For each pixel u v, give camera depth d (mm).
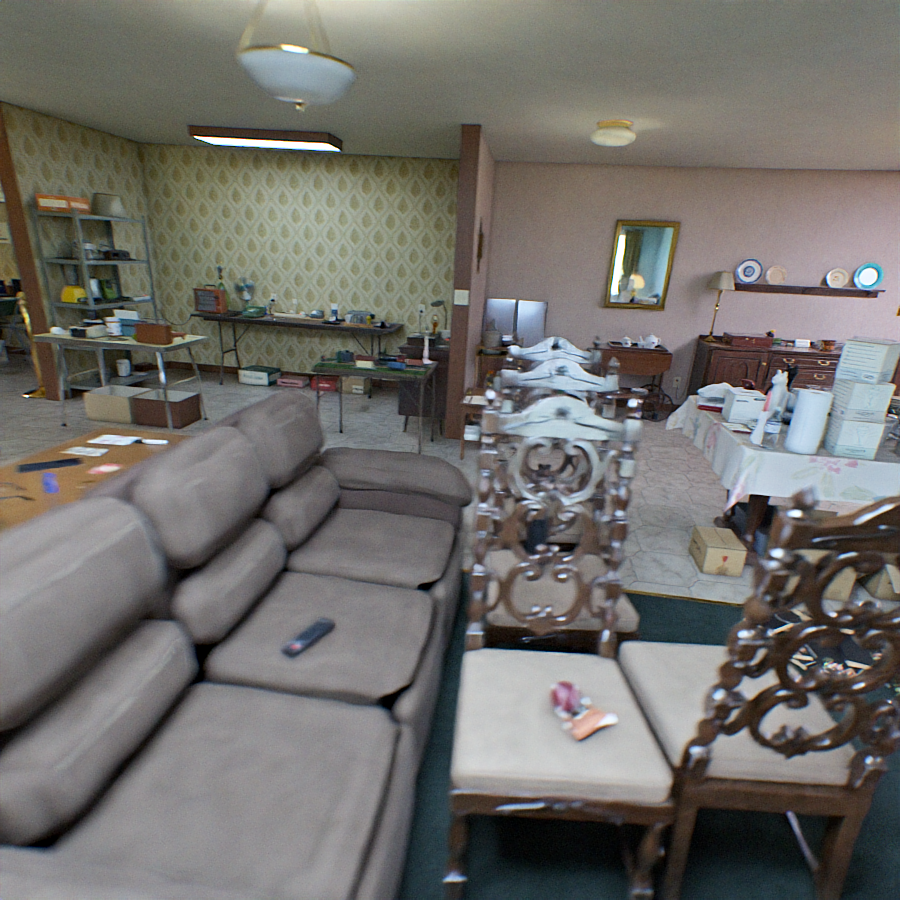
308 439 2194
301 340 6668
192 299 6685
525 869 1561
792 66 2694
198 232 6415
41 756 1062
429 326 6406
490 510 1573
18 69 3632
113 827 1128
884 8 2088
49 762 1065
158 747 1304
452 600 2158
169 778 1230
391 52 2763
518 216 5903
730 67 2734
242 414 2132
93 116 4953
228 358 6869
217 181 6204
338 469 2586
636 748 1343
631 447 1532
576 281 6035
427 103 3674
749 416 3116
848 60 2599
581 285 6042
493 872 1549
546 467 2741
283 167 6062
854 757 1334
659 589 2904
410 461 2591
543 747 1327
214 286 6596
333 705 1456
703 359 5792
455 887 1385
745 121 3734
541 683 1517
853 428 2632
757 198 5567
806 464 2666
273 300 6520
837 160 4960
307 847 1113
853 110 3398
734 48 2496
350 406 5842
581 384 2092
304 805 1194
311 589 1903
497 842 1625
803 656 2420
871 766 1295
